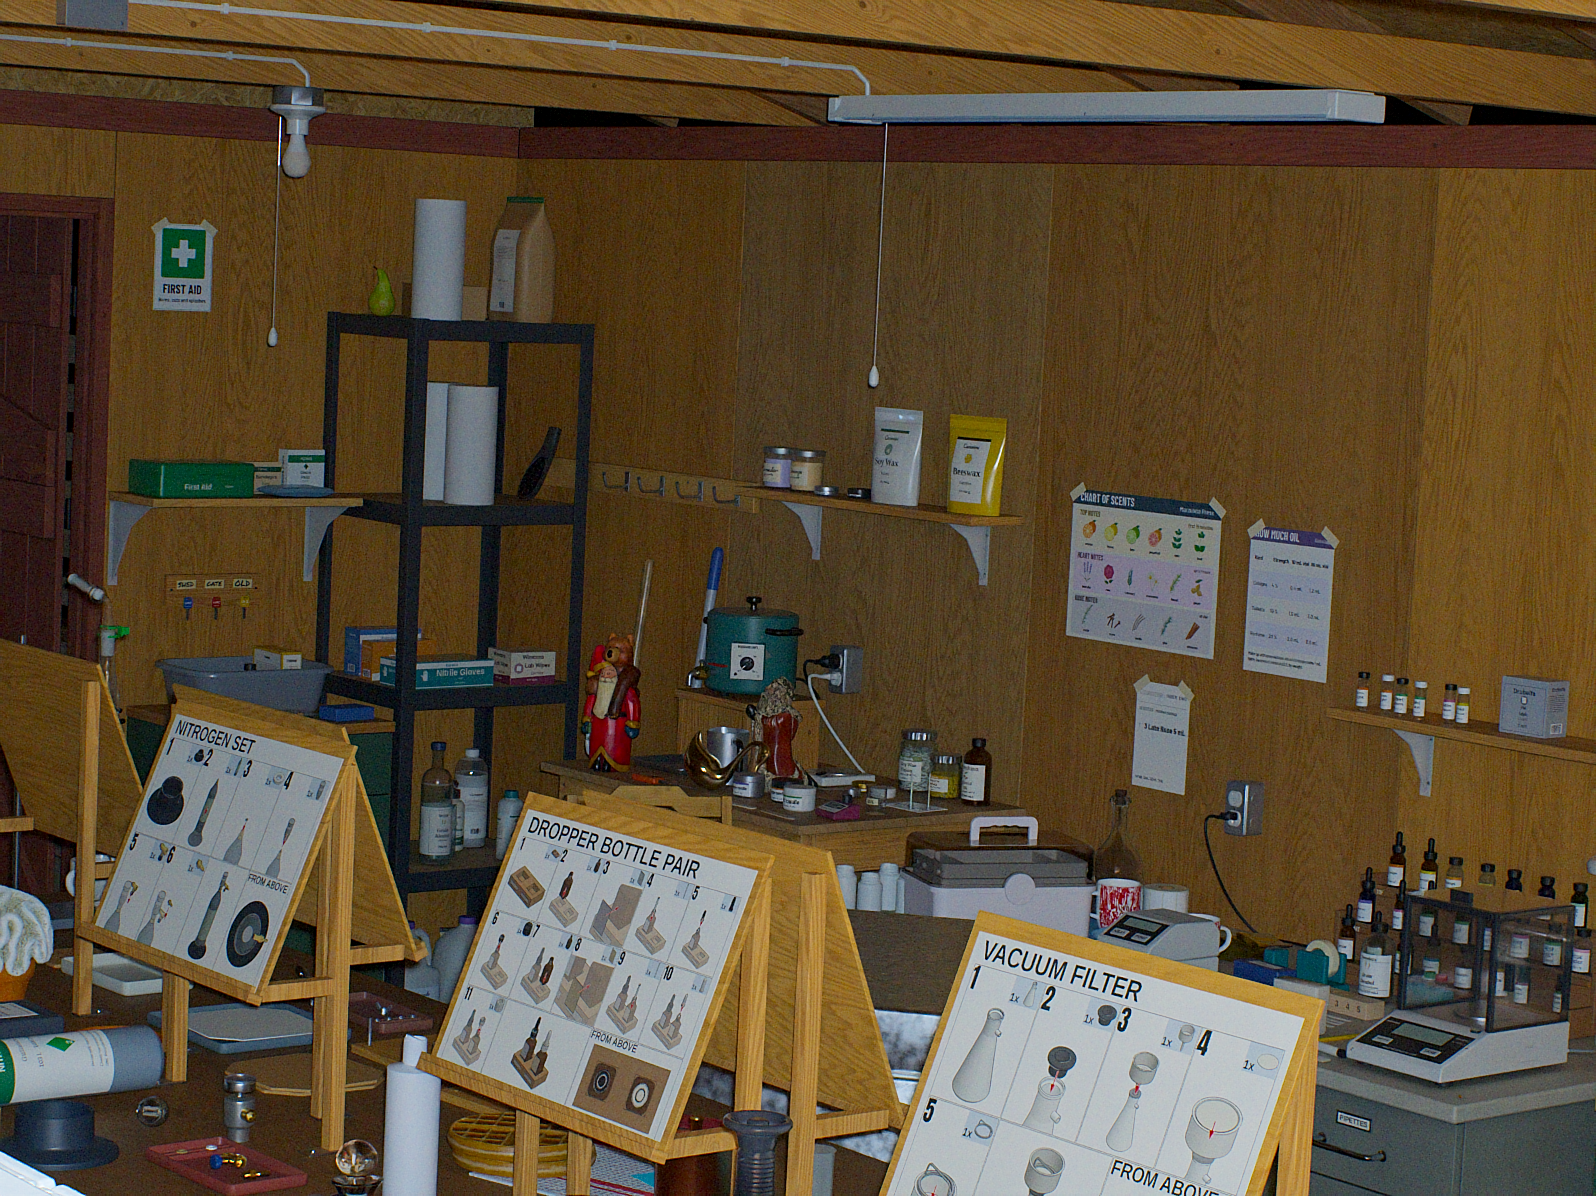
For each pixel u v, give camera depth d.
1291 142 6.551
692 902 3.620
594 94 7.397
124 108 7.913
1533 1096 5.421
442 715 8.624
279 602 8.302
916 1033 4.808
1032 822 6.449
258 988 4.156
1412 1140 5.409
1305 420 6.538
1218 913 6.746
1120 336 6.926
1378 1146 5.465
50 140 7.808
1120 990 3.134
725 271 7.939
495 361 8.604
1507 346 6.153
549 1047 3.706
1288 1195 2.986
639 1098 3.568
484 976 3.836
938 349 7.362
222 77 6.844
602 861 3.756
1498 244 6.164
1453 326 6.249
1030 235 7.128
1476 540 6.218
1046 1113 3.145
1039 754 7.140
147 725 8.000
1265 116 5.450
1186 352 6.782
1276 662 6.609
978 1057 3.234
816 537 7.691
